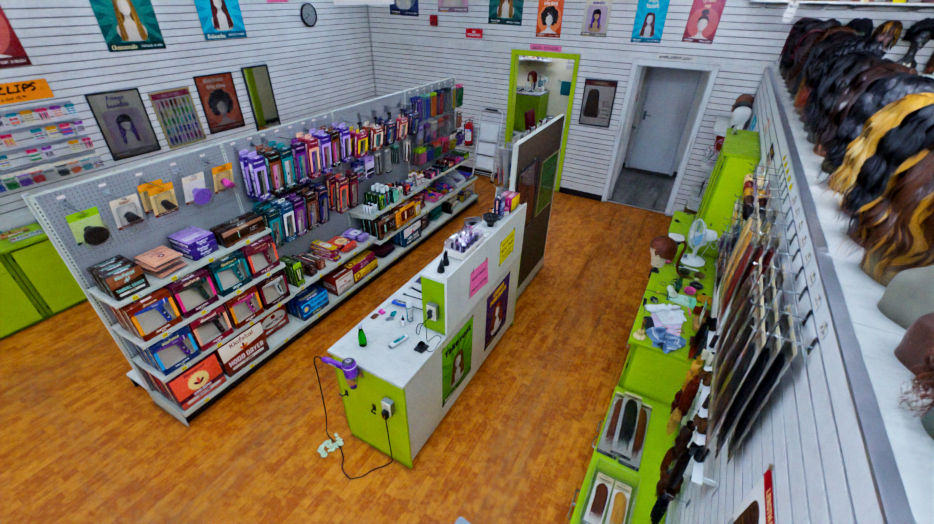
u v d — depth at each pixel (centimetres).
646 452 264.3
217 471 297.6
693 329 292.7
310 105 683.9
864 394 91.8
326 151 391.5
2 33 372.7
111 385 359.8
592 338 417.1
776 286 156.6
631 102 608.4
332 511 276.0
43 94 407.1
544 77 979.8
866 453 80.9
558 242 575.2
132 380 354.6
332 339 410.6
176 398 313.7
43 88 405.9
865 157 153.6
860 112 171.0
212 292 322.0
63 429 323.7
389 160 491.2
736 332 155.2
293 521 270.5
